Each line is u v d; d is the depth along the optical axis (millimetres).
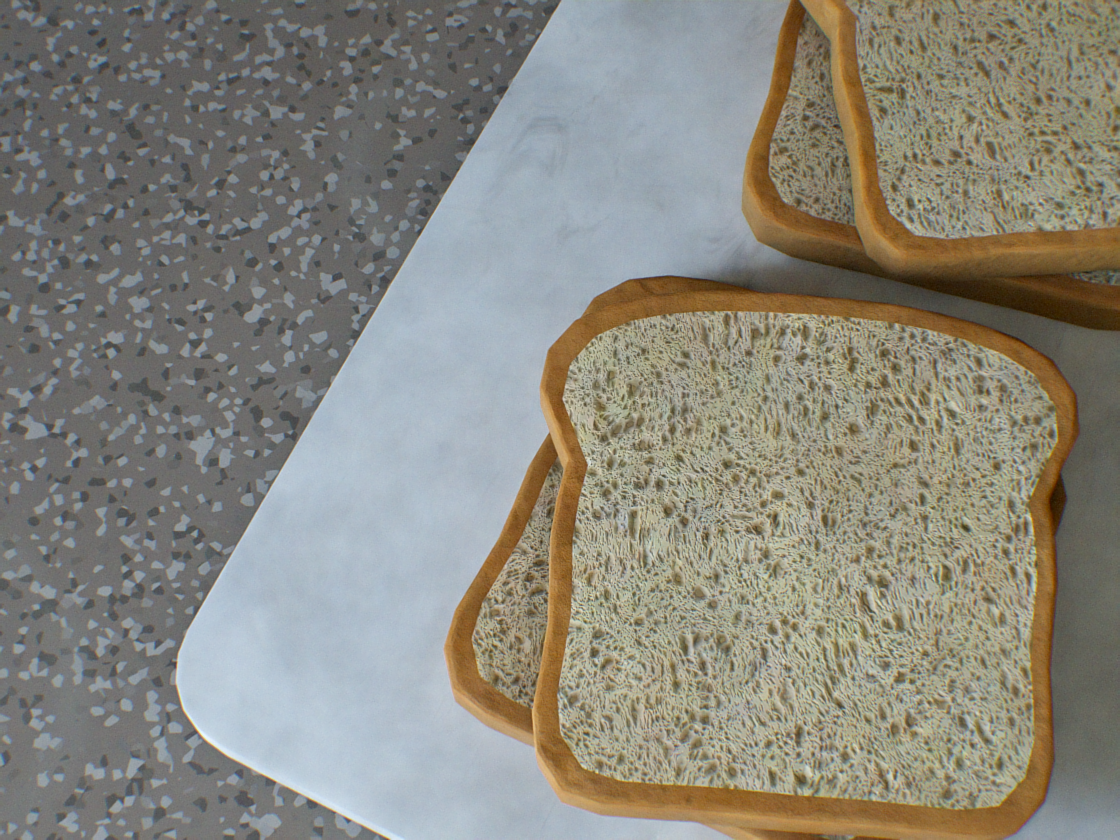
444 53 421
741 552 335
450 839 340
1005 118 371
